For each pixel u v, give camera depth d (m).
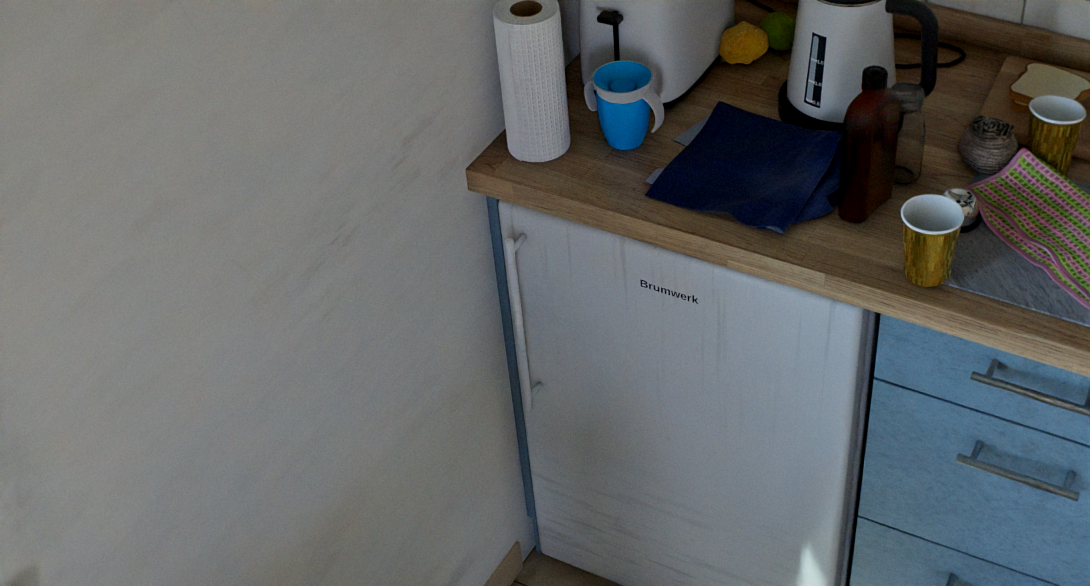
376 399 2.022
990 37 2.179
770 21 2.198
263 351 1.751
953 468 1.983
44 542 1.494
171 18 1.441
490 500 2.450
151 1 1.408
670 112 2.123
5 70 1.269
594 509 2.436
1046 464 1.888
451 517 2.338
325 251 1.807
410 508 2.204
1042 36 2.131
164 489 1.653
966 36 2.200
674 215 1.941
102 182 1.423
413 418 2.132
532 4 1.956
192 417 1.663
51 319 1.413
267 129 1.633
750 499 2.207
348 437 1.984
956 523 2.048
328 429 1.933
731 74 2.187
